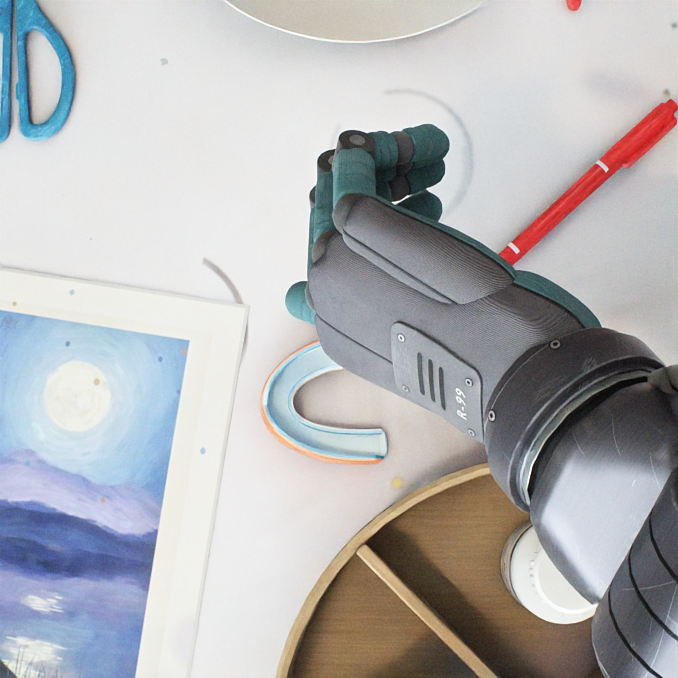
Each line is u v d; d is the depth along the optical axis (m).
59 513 0.734
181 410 0.737
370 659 0.694
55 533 0.733
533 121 0.745
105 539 0.731
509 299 0.478
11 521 0.735
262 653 0.720
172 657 0.721
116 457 0.736
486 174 0.743
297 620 0.663
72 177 0.756
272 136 0.752
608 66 0.746
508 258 0.728
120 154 0.756
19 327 0.747
